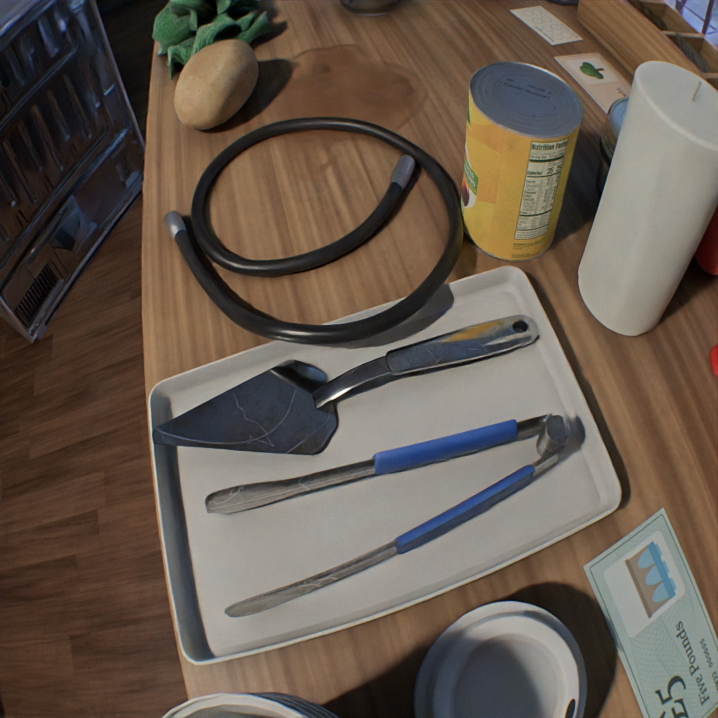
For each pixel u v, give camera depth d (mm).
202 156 438
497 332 318
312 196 401
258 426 298
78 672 1031
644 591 248
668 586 247
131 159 1679
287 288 361
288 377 317
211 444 289
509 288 344
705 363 311
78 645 1066
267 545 277
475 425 303
